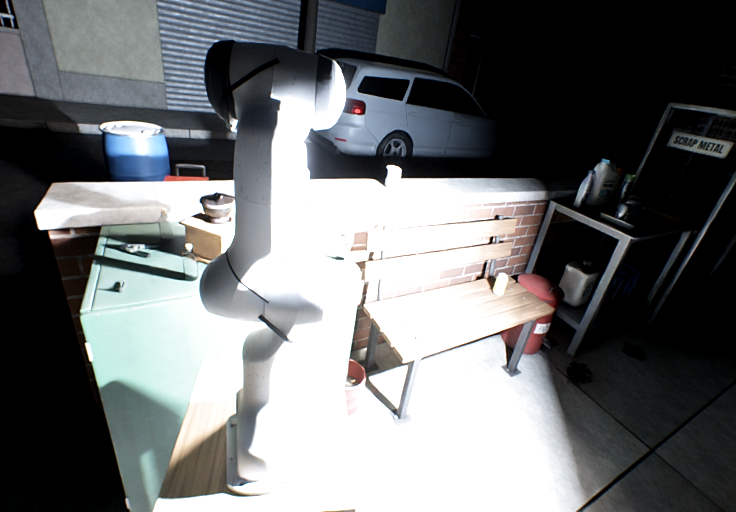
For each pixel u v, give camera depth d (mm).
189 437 748
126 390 978
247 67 498
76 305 1291
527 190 2317
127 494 1135
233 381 890
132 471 1105
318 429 813
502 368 2220
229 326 1053
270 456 678
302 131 708
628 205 2132
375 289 2016
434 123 5688
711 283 3466
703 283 3265
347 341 1333
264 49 508
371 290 2004
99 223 1195
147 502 1191
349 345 1348
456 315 1837
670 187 3370
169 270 1050
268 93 507
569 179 2861
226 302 602
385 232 1730
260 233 533
